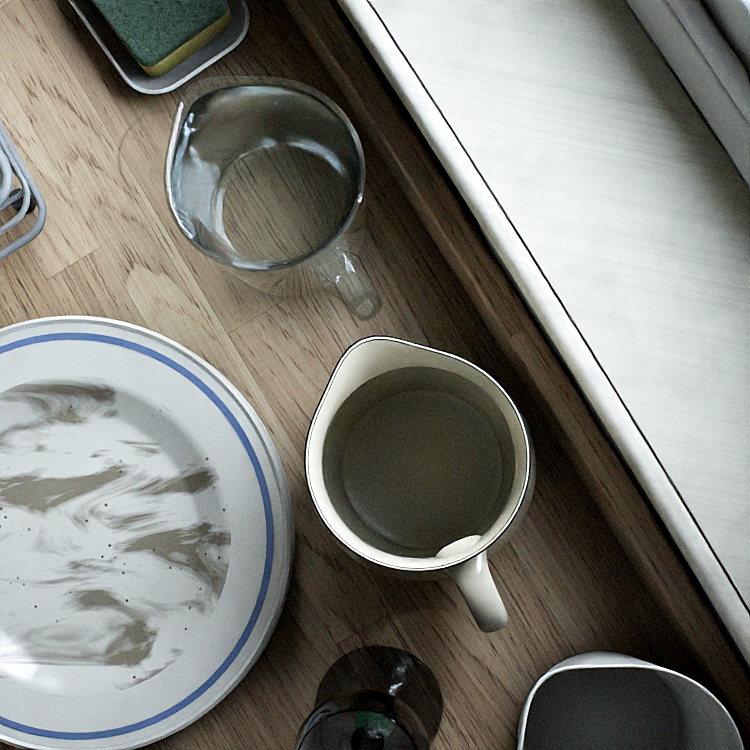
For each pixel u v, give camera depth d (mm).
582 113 749
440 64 755
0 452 862
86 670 842
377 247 890
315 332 886
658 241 741
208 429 842
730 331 734
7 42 915
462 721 860
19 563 855
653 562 794
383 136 825
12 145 883
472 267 815
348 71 829
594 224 743
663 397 733
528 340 809
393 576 790
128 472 856
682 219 741
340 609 870
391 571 771
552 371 807
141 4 864
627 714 851
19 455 861
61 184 904
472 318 883
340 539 684
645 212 742
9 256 901
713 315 736
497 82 753
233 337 889
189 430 844
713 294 737
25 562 854
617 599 862
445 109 753
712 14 684
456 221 818
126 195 901
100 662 845
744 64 684
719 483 727
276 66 904
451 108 753
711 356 734
